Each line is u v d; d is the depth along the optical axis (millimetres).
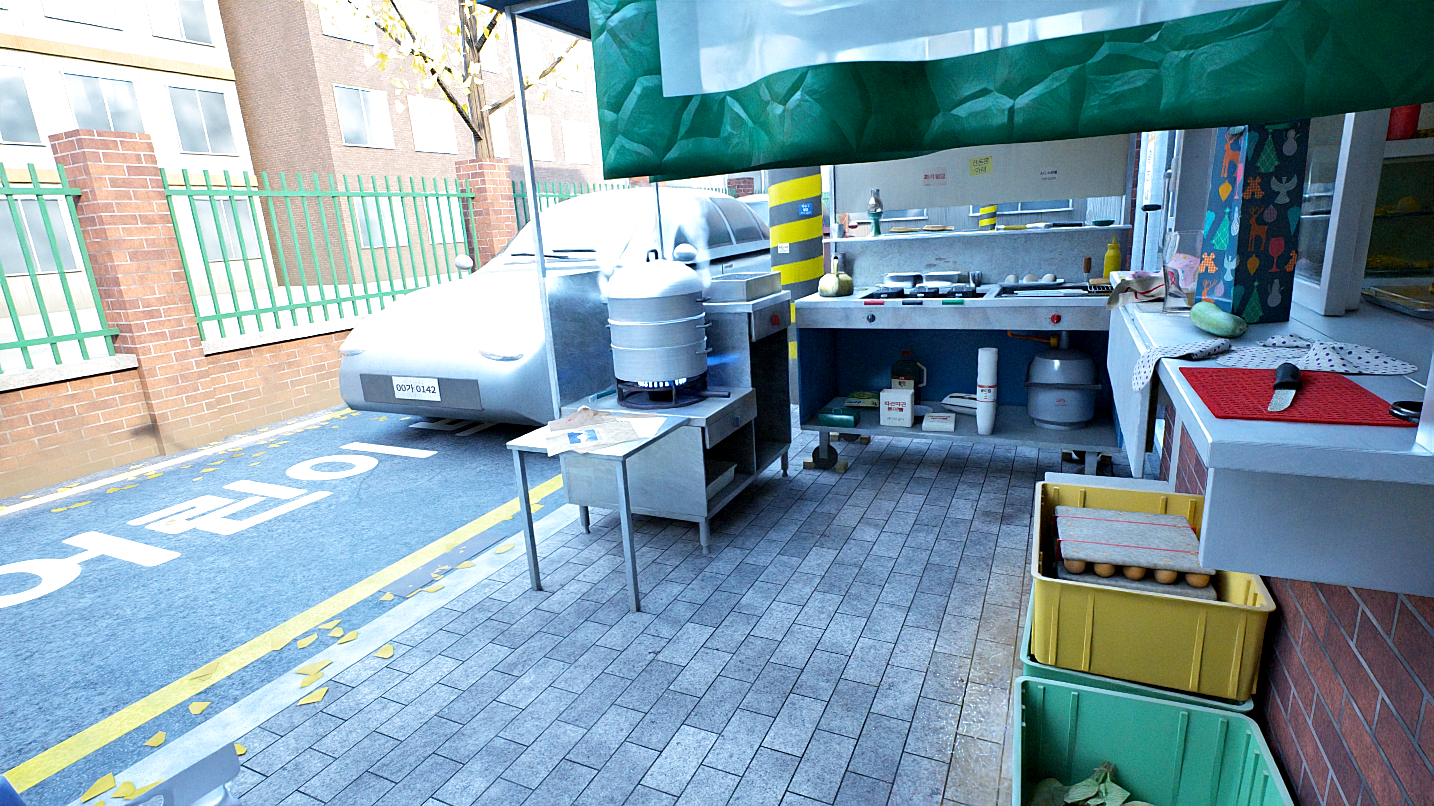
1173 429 2552
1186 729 1301
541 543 2719
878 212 3316
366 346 3947
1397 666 848
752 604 2193
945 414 3183
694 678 1854
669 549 2601
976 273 3171
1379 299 1374
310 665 2014
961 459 3340
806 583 2299
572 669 1924
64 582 2637
